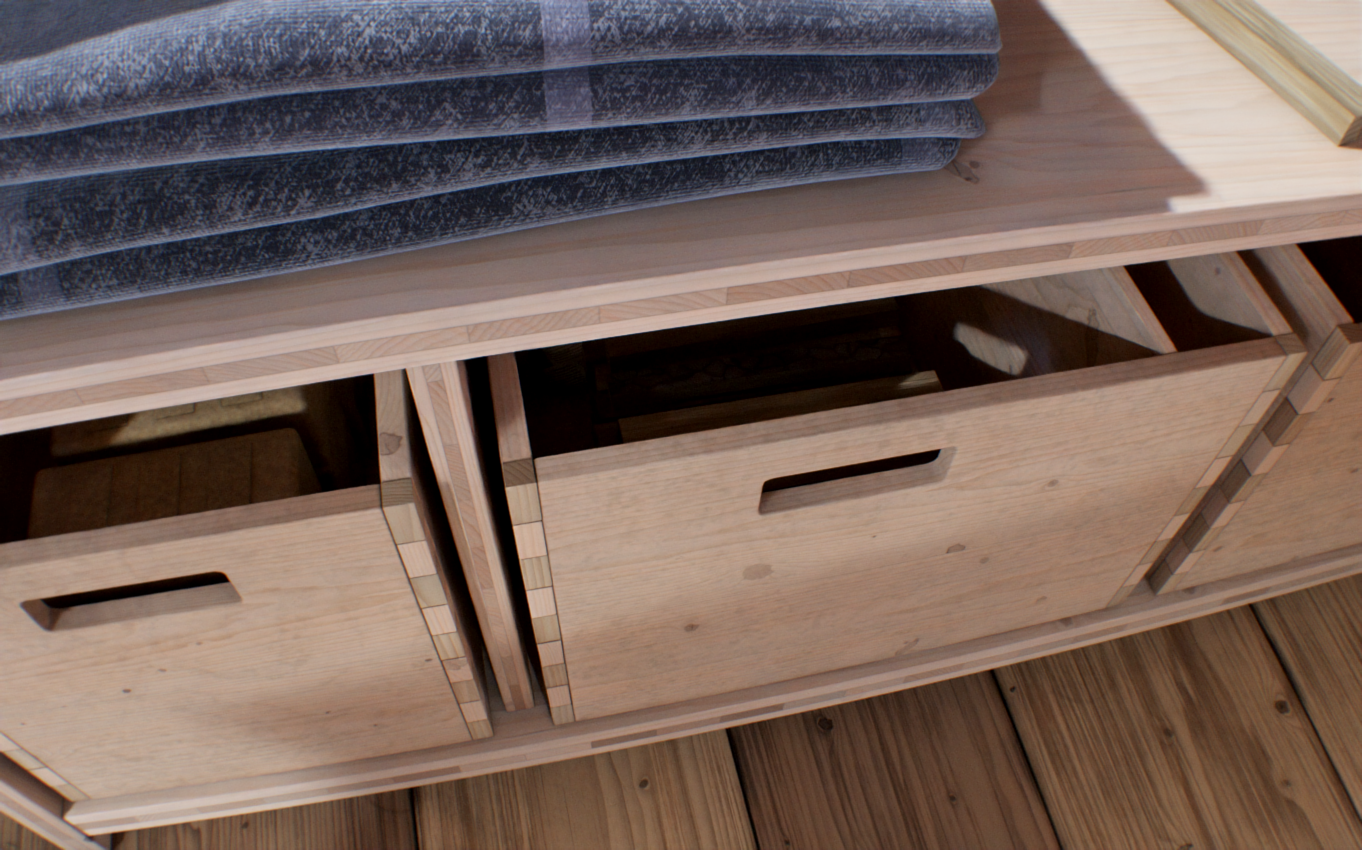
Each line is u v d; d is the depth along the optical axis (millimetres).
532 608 553
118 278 328
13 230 303
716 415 674
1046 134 417
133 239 316
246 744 615
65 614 478
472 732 670
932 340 822
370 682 582
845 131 355
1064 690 803
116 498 539
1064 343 622
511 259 362
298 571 476
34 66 271
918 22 323
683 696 697
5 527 593
